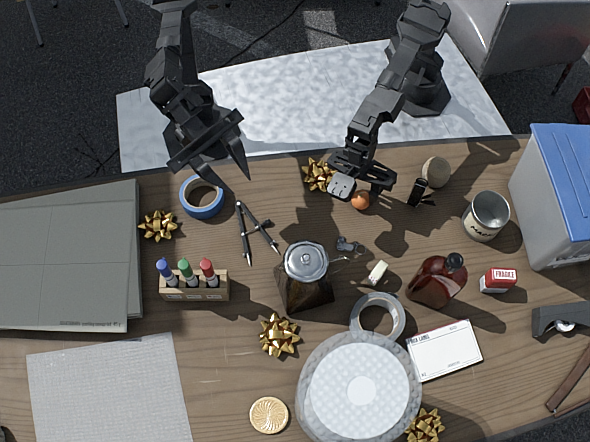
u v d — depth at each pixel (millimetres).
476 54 1858
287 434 866
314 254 870
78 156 2036
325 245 1048
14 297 939
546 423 859
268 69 1398
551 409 861
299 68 1401
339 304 988
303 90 1360
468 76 1409
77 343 935
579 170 888
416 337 944
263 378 917
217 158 1241
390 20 2464
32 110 2172
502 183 1128
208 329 960
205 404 889
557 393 876
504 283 935
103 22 2470
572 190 865
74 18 2506
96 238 1010
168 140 1266
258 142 1274
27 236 1009
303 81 1376
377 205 1094
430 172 1074
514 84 2278
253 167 1136
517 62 1857
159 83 753
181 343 945
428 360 921
